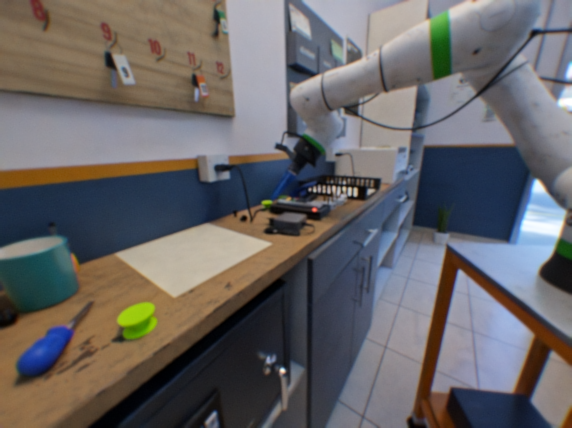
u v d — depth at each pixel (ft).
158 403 0.936
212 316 1.058
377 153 4.100
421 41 1.527
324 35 3.590
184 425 1.053
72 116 1.381
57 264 1.103
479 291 5.585
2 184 1.200
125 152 1.634
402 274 6.380
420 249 7.842
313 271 1.770
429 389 2.625
